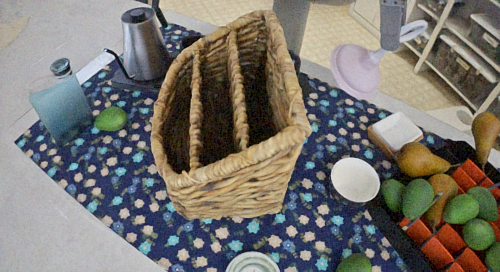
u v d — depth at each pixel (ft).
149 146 2.188
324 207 1.971
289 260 1.737
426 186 1.657
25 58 2.805
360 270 1.529
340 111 2.534
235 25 1.983
